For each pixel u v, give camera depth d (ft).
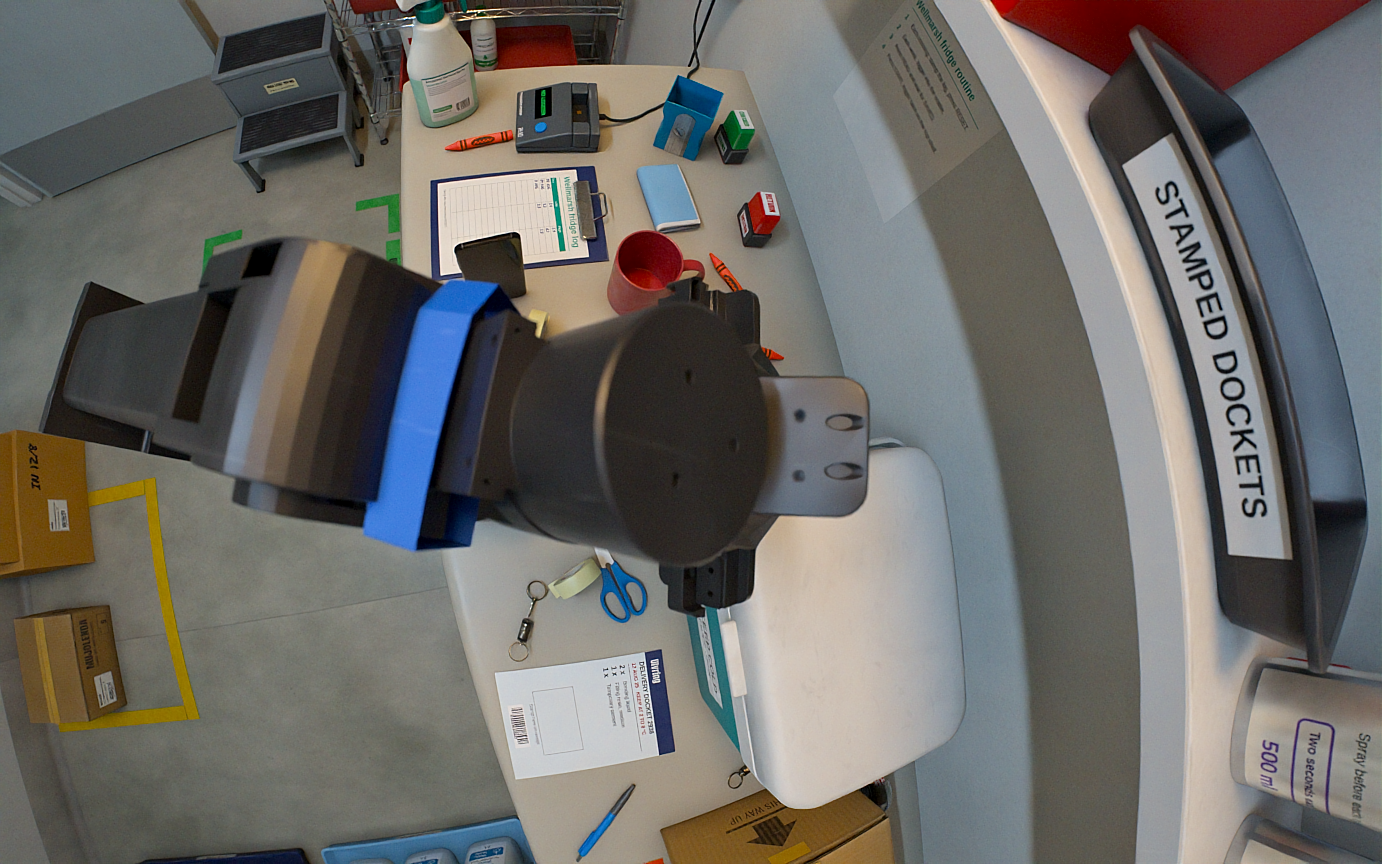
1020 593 1.431
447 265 1.856
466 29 4.529
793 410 0.516
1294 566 0.314
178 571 3.463
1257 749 0.372
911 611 1.269
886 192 1.713
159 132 3.565
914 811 2.050
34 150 2.742
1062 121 0.453
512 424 0.361
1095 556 1.137
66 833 2.391
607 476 0.295
